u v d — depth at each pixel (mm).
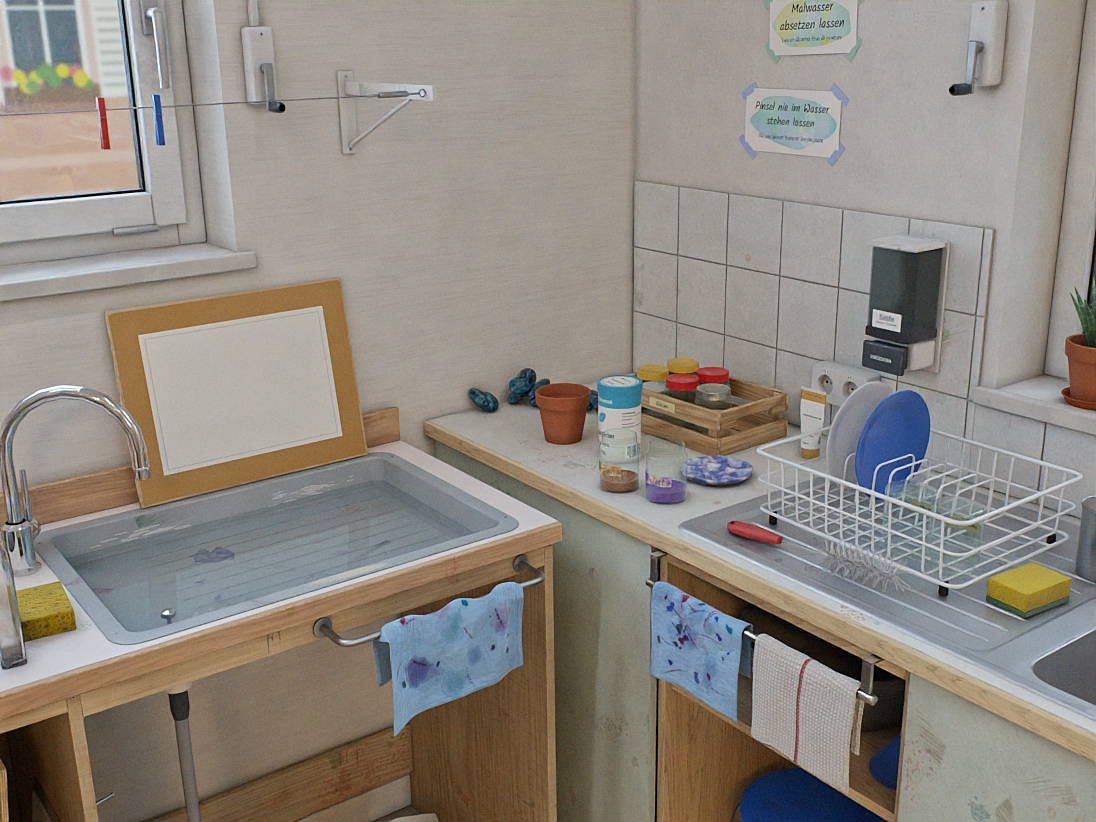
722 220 2494
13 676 1579
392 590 1859
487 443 2371
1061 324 2083
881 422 1962
